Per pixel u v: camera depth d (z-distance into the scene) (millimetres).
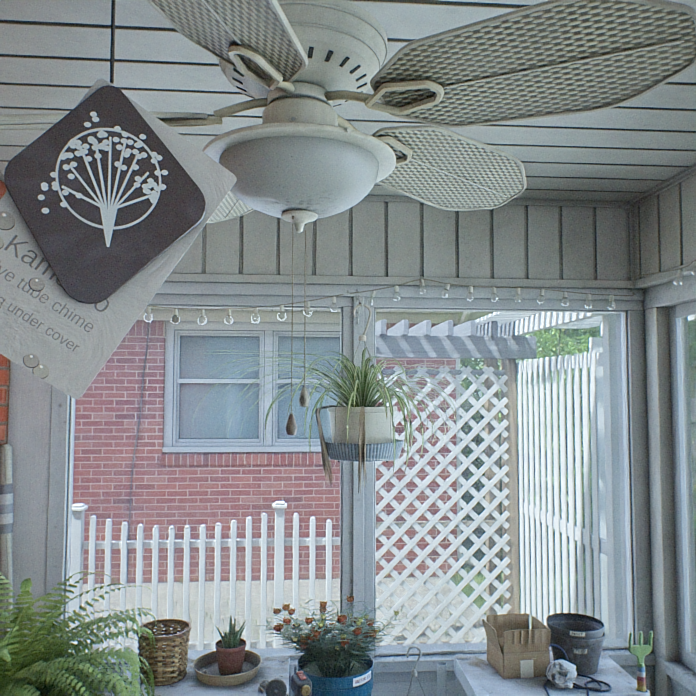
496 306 2765
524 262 2760
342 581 2653
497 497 4681
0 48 1568
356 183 1188
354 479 2663
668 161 2319
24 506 2571
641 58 965
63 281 330
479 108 1137
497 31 974
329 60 1169
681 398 2644
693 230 2388
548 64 1012
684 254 2441
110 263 337
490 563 5083
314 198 1182
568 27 941
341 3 1123
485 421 4706
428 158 1465
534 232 2771
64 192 333
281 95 1208
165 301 2657
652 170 2413
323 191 1169
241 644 2445
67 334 334
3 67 1659
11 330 327
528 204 2770
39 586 2558
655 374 2711
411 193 1590
